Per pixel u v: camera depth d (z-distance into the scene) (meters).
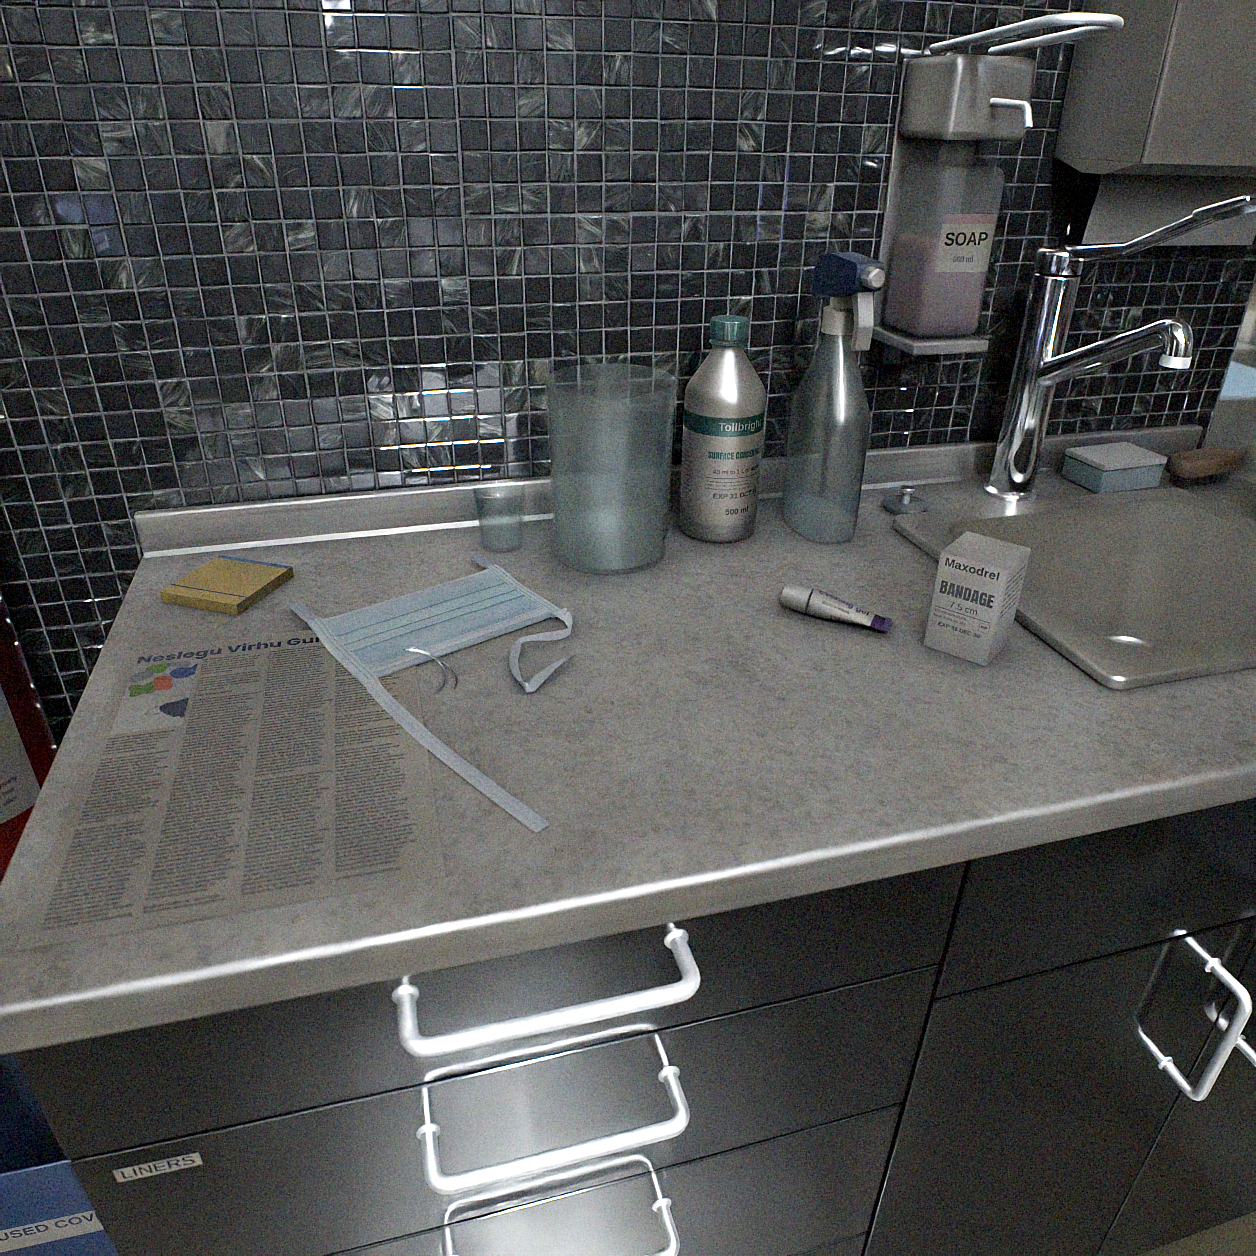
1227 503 0.985
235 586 0.764
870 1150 0.738
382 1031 0.523
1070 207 0.936
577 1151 0.562
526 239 0.813
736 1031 0.612
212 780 0.556
